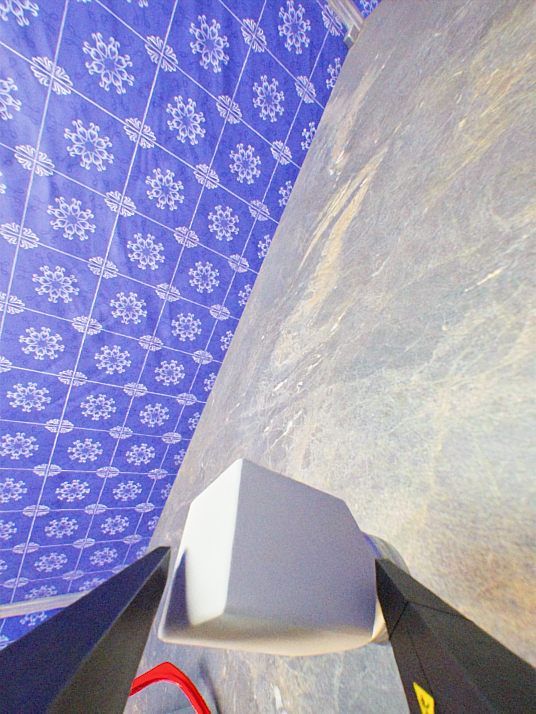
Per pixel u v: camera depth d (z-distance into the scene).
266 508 0.090
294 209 0.514
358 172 0.363
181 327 0.564
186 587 0.082
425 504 0.185
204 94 0.437
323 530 0.098
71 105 0.382
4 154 0.374
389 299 0.260
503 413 0.162
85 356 0.511
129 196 0.447
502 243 0.188
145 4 0.375
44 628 0.057
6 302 0.435
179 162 0.457
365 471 0.232
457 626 0.065
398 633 0.077
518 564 0.140
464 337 0.192
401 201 0.281
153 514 0.723
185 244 0.508
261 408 0.416
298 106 0.498
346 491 0.243
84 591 0.725
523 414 0.154
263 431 0.393
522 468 0.149
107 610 0.063
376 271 0.284
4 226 0.401
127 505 0.678
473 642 0.060
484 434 0.167
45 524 0.607
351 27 0.471
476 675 0.052
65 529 0.632
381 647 0.185
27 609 0.651
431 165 0.260
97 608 0.064
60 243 0.434
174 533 0.601
